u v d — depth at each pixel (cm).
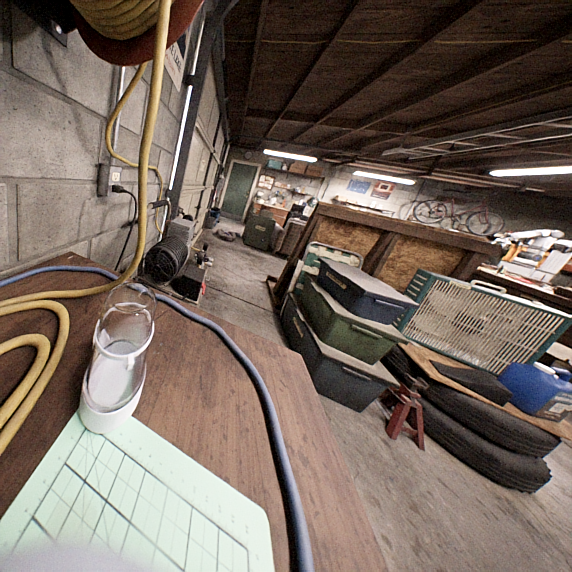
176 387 22.0
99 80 42.8
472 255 119.8
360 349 92.6
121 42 28.0
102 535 12.3
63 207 42.8
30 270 34.6
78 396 19.2
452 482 77.3
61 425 16.9
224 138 318.9
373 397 91.2
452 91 159.1
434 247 129.6
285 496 15.8
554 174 267.6
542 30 100.8
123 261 79.8
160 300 35.6
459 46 120.5
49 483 13.8
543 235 207.9
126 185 66.0
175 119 93.5
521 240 367.4
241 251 299.4
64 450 15.4
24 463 14.5
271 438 19.4
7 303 26.8
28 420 16.8
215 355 27.2
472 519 68.3
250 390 23.6
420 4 102.8
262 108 274.1
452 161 306.4
